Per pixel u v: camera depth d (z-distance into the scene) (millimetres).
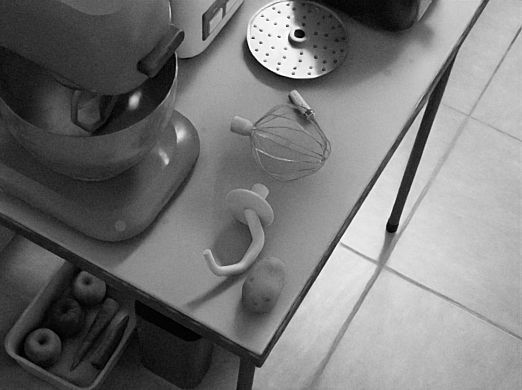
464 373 2137
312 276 1390
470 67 2558
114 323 2137
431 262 2266
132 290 1366
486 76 2546
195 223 1415
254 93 1536
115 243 1390
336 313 2187
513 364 2155
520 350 2172
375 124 1522
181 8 1458
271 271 1336
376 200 2340
